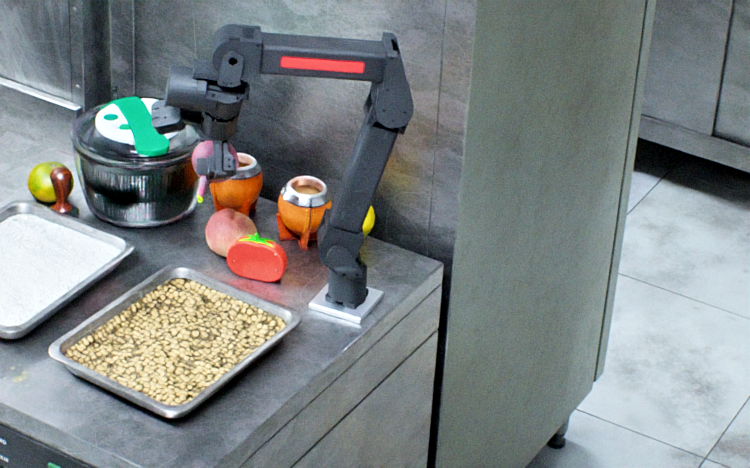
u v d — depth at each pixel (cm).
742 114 480.8
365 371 281.1
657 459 393.9
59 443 253.1
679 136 491.8
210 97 259.2
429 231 299.1
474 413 330.3
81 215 302.7
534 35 298.7
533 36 298.4
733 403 413.4
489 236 309.0
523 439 360.4
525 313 337.6
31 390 259.3
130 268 289.2
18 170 320.9
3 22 324.7
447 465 326.4
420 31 282.4
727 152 485.8
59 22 316.9
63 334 272.1
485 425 337.7
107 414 255.4
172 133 295.4
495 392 336.7
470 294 309.7
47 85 325.6
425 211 297.8
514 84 297.6
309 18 293.1
